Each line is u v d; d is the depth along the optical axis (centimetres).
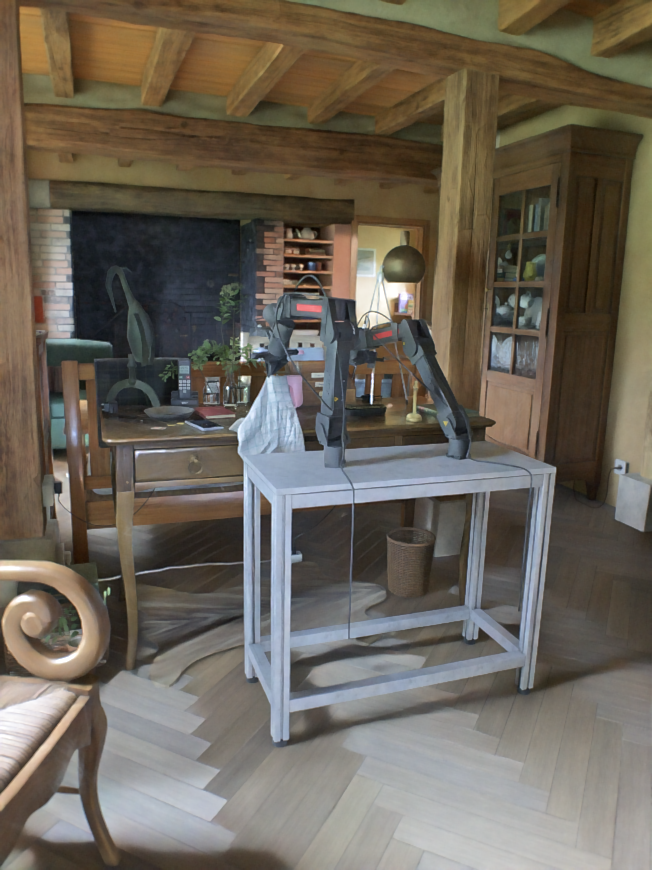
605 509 388.1
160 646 224.3
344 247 701.1
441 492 177.8
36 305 535.0
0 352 235.5
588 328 377.3
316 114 429.2
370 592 270.8
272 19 241.3
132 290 714.4
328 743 179.3
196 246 727.8
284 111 443.0
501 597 270.5
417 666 218.3
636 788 163.5
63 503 374.6
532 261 448.8
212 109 428.4
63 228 608.4
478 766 171.3
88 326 706.9
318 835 147.7
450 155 286.7
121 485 198.9
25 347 238.0
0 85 218.3
